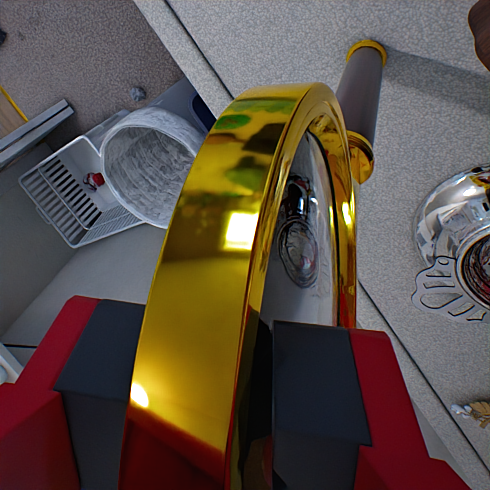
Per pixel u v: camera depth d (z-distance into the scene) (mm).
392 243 276
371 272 294
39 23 1557
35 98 1764
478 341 281
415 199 254
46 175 1722
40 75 1685
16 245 1616
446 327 287
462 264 233
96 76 1553
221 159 57
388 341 52
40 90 1727
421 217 254
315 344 53
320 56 240
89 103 1635
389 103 235
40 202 1757
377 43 219
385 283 293
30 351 1193
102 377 50
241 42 257
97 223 1739
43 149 1848
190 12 263
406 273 282
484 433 317
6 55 1720
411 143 240
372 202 268
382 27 218
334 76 241
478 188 228
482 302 237
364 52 211
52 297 1476
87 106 1648
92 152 1757
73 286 1438
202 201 53
